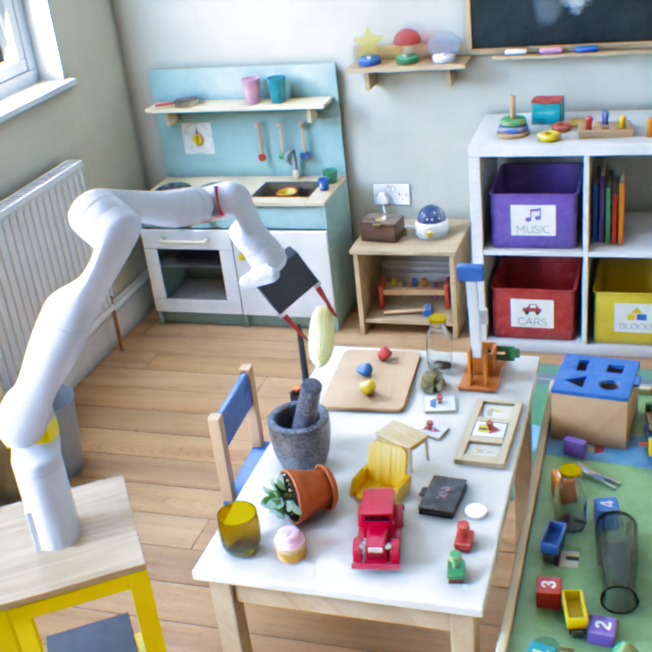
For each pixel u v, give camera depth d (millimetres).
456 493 1971
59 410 3065
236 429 2513
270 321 4009
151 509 2996
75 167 3532
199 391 3605
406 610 1798
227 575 1855
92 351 3846
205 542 2827
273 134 3926
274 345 3865
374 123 3817
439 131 3755
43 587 1848
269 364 3730
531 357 2456
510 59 3497
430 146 3793
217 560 1895
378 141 3846
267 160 3986
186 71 3913
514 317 3585
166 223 1808
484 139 3365
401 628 2445
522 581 1898
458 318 3735
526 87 3584
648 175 3599
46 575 1878
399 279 4074
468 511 1934
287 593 1868
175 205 1797
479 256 3488
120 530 1977
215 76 3886
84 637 2178
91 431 3438
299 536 1860
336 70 3765
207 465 3174
